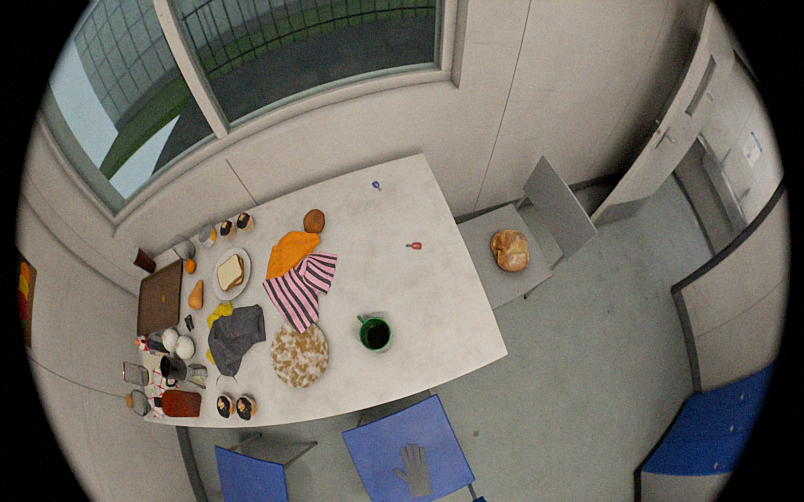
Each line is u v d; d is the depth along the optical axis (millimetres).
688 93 446
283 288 748
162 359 544
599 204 1781
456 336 684
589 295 1446
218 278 741
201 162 709
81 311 423
